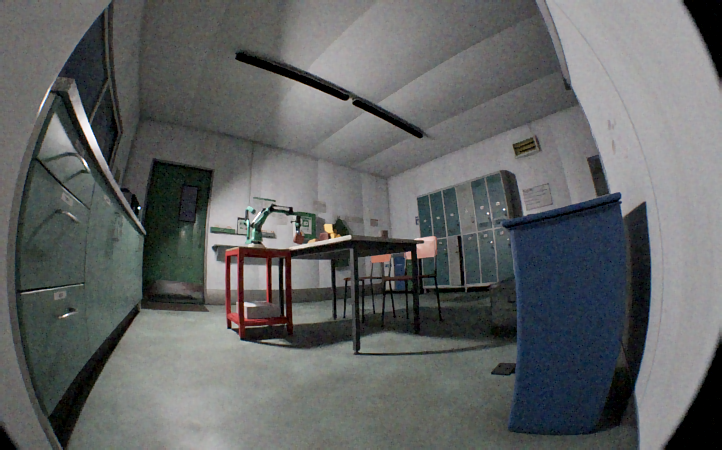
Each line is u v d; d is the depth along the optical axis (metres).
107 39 1.008
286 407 0.727
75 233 0.487
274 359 1.272
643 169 0.237
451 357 1.138
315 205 4.831
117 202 1.018
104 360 0.703
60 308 0.337
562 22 0.382
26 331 0.151
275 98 3.187
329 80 2.905
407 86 3.004
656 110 0.122
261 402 0.746
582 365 0.313
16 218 0.183
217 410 0.628
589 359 0.303
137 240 1.812
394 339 1.663
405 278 2.027
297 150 4.747
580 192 2.723
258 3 1.713
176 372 0.867
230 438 0.479
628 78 0.178
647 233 0.254
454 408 0.626
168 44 1.917
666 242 0.155
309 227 4.454
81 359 0.393
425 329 1.856
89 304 0.574
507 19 1.692
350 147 4.708
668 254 0.145
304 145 4.567
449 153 4.915
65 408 0.216
